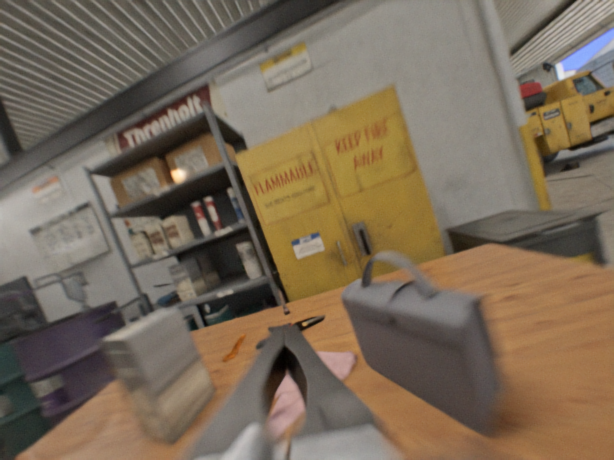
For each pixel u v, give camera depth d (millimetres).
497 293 534
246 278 1379
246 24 1439
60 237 1944
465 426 288
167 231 1282
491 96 1300
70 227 1910
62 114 4570
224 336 870
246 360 639
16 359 1482
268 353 122
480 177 1371
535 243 839
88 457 470
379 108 921
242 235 1635
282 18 1399
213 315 1317
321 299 894
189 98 1587
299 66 1439
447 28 1286
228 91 1542
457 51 1295
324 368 110
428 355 300
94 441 516
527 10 6768
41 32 3091
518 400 295
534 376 317
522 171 1330
